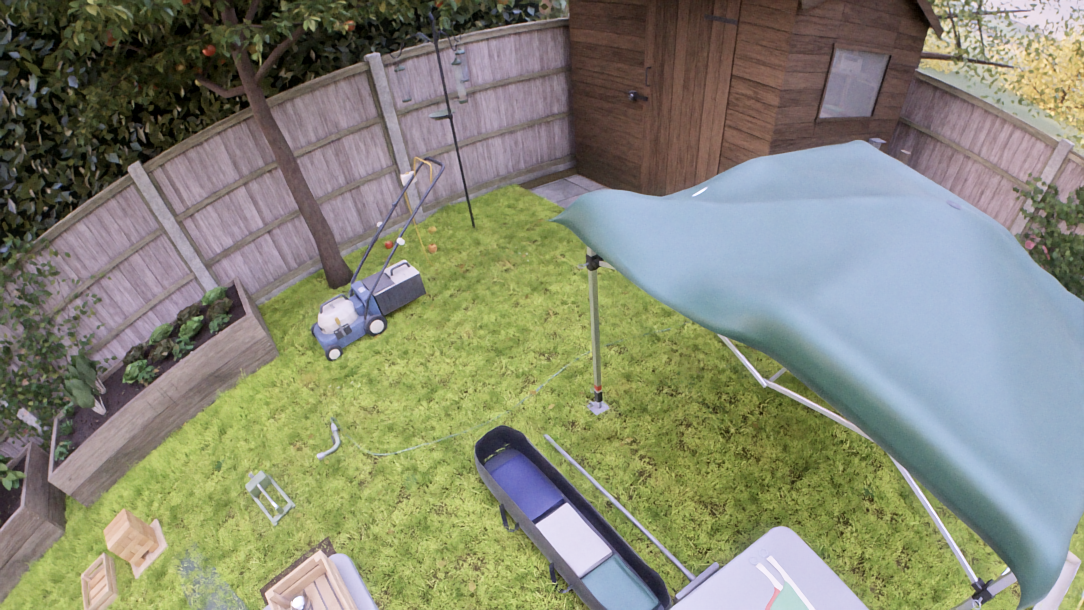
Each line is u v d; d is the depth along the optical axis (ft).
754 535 7.856
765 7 5.470
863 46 6.417
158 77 4.195
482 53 8.486
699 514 7.974
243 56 4.735
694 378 9.168
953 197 5.943
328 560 4.708
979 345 3.956
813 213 4.684
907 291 4.224
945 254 4.179
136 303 7.783
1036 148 7.412
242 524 7.806
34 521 6.852
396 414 8.667
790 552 5.026
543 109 10.959
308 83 6.664
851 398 4.081
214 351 8.205
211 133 6.140
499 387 9.002
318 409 8.826
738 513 7.943
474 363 9.230
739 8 5.768
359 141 8.773
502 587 7.350
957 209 4.193
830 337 4.021
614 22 7.663
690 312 4.744
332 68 7.809
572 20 8.249
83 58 3.668
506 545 7.704
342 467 8.197
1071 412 3.962
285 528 7.696
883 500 8.228
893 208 4.364
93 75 3.808
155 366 8.013
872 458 8.479
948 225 4.199
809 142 8.433
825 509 7.969
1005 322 4.020
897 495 8.285
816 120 7.862
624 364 9.275
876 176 5.588
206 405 8.960
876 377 3.850
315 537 7.666
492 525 7.832
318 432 8.519
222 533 7.709
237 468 8.328
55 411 7.664
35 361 6.348
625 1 6.990
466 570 7.494
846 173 5.703
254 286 9.993
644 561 6.993
